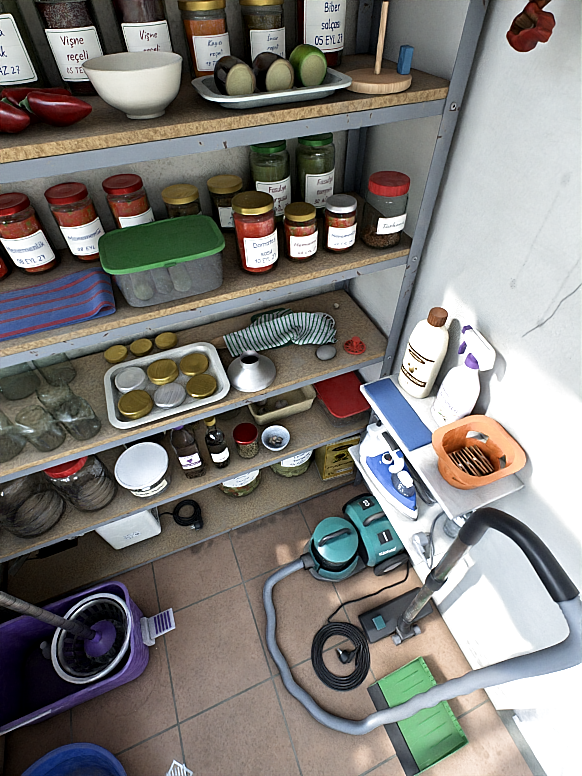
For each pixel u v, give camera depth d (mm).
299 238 813
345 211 810
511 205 680
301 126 620
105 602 1280
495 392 851
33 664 1366
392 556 1457
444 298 914
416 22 753
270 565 1582
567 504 759
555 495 780
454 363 951
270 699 1303
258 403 1469
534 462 806
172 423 1012
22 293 789
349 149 1016
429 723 1253
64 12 588
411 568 1564
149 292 763
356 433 1443
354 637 1409
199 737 1244
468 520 783
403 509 1124
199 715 1280
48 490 1275
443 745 1219
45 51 700
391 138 921
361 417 1445
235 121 580
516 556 949
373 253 881
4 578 1505
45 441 959
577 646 605
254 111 591
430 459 896
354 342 1136
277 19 701
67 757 1152
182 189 872
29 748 1235
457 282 859
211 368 1105
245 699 1304
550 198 613
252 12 730
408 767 1188
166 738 1244
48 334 719
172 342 1169
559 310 655
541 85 576
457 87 667
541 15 468
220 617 1464
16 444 954
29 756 1223
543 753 1202
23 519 1212
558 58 544
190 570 1575
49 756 1125
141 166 884
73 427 985
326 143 879
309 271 838
